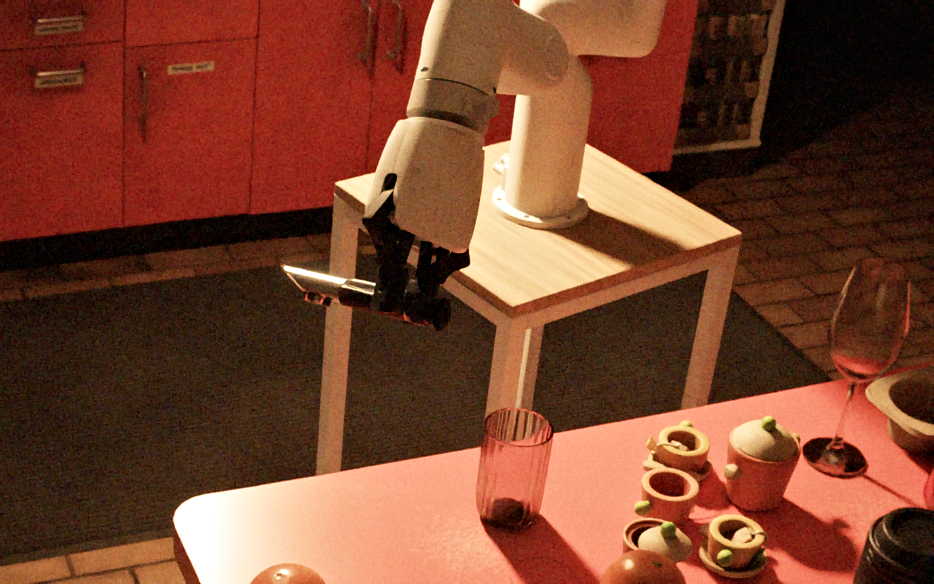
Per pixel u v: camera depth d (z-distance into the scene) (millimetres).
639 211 2083
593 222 2040
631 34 1900
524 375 2462
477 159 1431
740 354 3549
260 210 3683
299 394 3227
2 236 3431
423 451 3099
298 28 3493
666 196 2132
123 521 2806
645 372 3441
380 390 3272
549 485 1569
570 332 3557
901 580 1396
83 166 3434
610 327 3595
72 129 3379
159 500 2872
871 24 5297
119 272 3592
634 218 2063
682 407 2195
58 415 3068
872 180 4497
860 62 5381
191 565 1409
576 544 1491
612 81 3924
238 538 1446
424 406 3237
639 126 4029
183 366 3272
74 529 2769
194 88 3457
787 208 4264
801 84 5118
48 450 2964
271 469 2994
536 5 1889
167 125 3474
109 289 3517
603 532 1511
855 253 4069
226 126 3538
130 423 3073
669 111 4046
